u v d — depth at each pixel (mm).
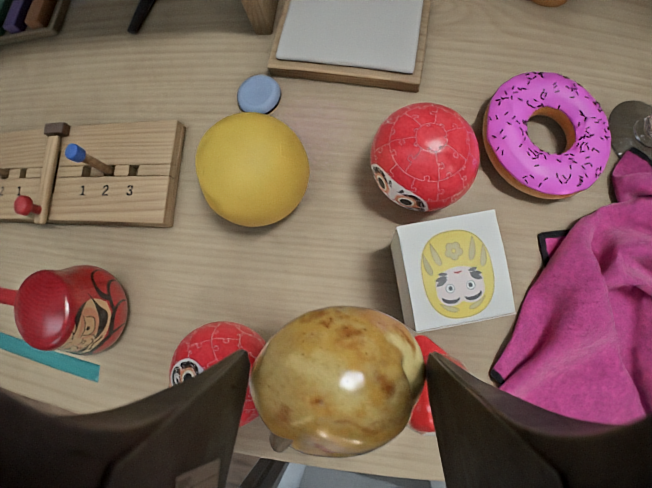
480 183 317
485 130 301
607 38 322
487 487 86
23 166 341
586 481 51
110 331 299
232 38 357
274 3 346
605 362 274
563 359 272
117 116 359
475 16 337
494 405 89
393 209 322
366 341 133
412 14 319
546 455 63
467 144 250
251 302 323
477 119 324
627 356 283
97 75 369
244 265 328
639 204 281
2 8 376
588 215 297
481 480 90
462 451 105
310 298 319
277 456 305
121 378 326
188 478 89
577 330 263
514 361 288
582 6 328
